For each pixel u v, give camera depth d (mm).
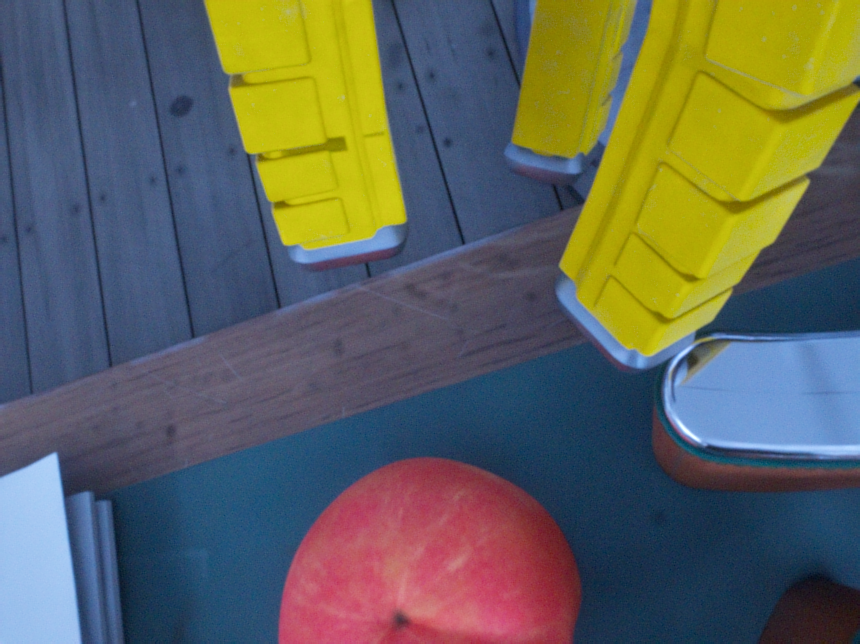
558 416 265
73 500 288
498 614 188
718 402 144
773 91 90
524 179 1105
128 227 1263
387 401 283
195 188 1248
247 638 274
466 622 188
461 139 1146
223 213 1222
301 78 120
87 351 1224
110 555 287
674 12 97
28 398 325
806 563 235
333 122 126
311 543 208
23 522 285
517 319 278
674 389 147
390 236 142
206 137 1267
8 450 320
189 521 291
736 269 117
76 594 278
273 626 273
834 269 254
